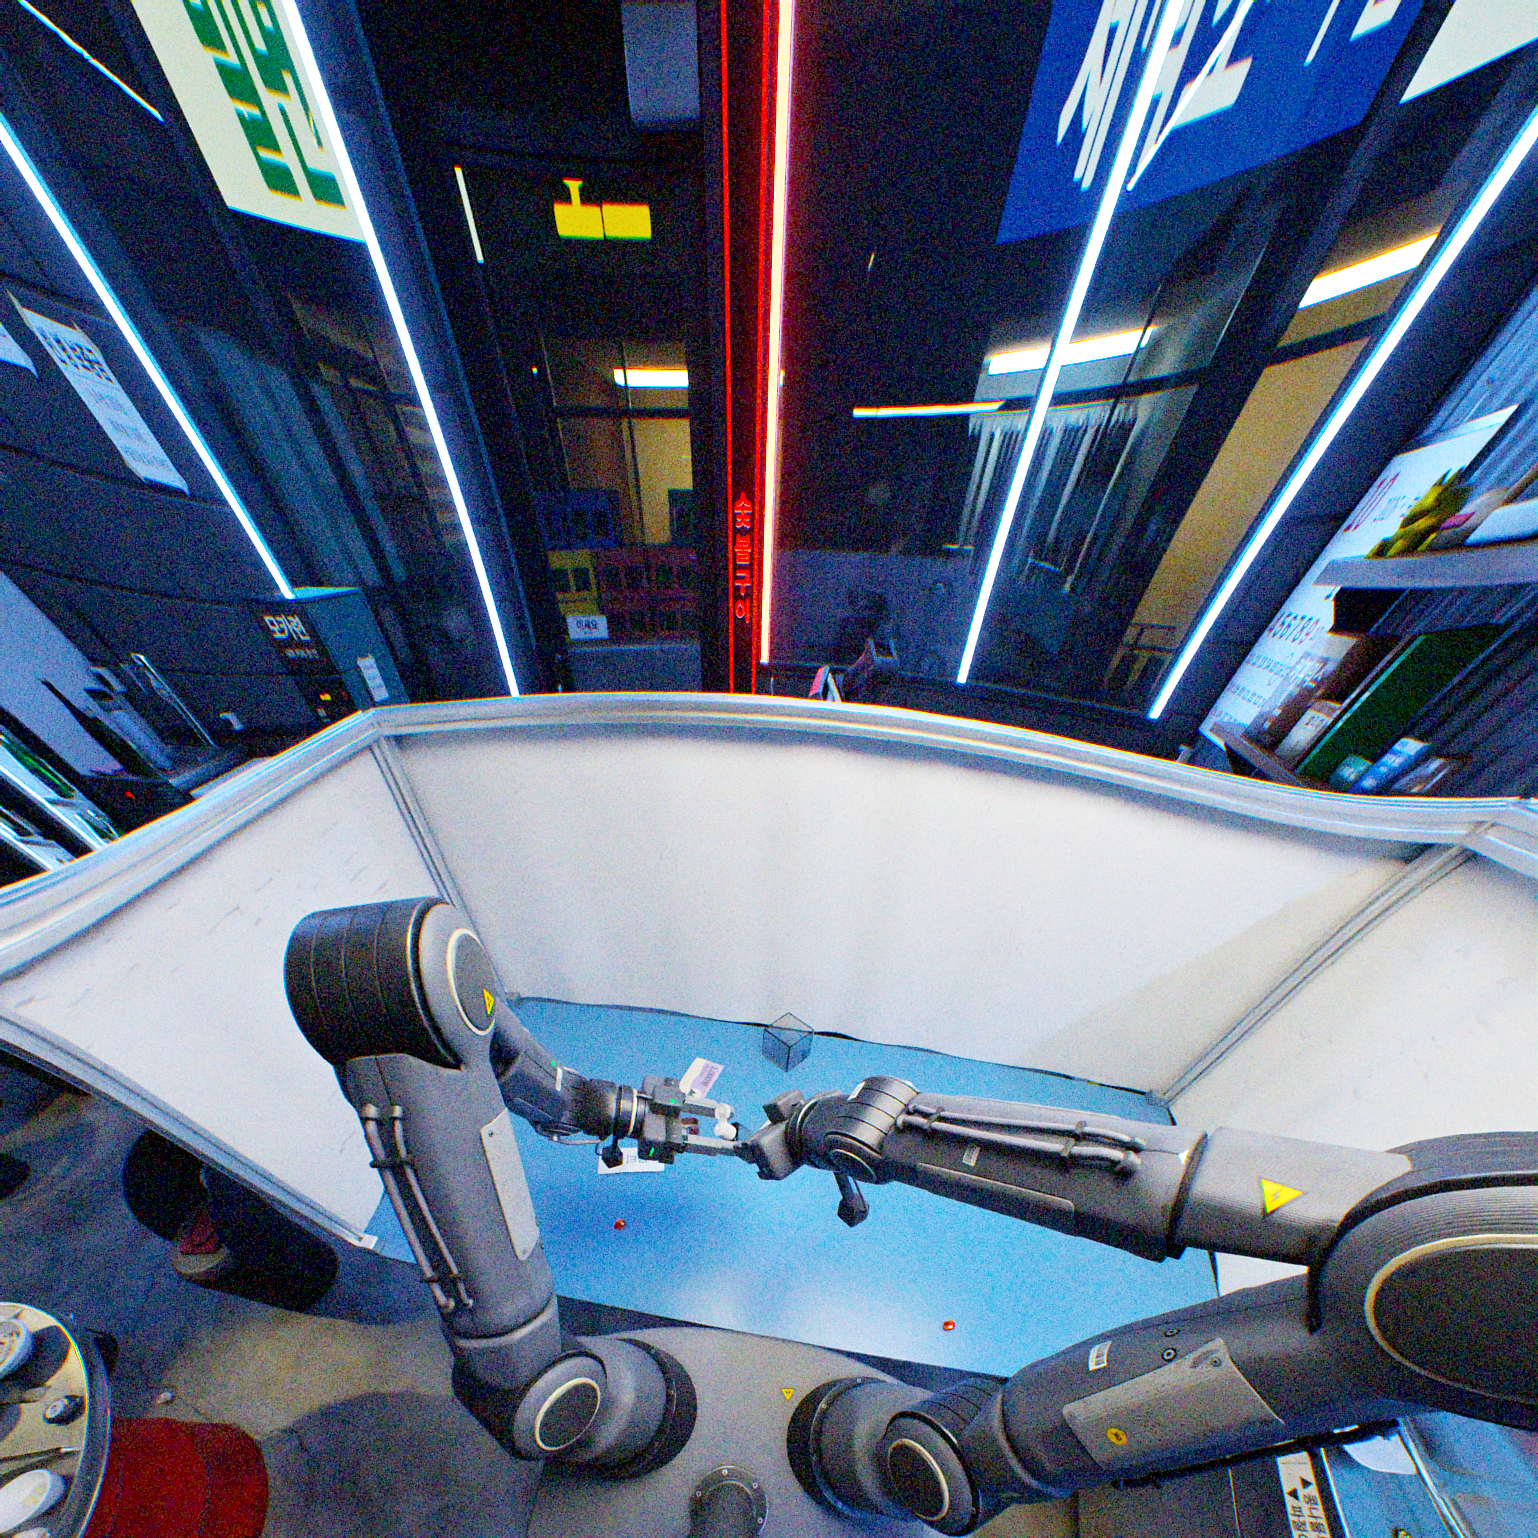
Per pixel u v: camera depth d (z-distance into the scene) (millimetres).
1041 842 644
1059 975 832
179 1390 1437
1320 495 1245
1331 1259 149
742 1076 1023
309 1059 682
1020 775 577
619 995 1102
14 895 345
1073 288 1101
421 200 1193
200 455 1507
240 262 1293
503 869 845
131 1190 1164
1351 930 587
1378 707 1001
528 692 1969
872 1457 431
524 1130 956
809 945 894
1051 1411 275
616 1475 509
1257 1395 177
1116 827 597
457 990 231
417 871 805
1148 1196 204
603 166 1134
